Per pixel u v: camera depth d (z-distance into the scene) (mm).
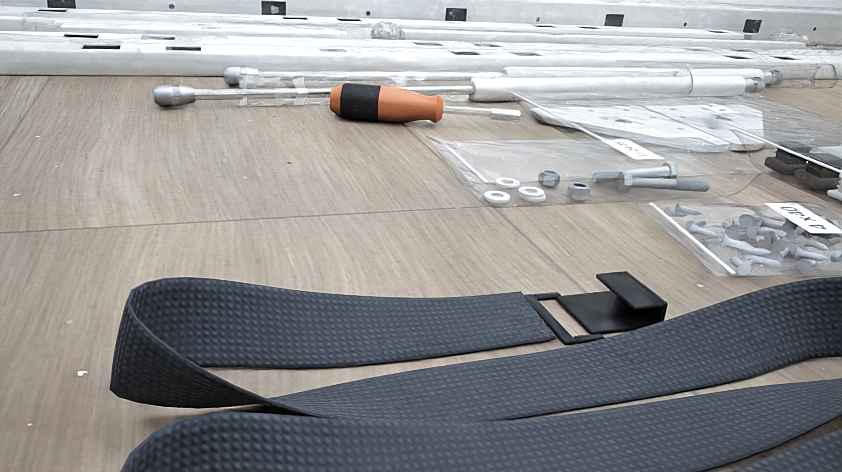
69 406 252
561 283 367
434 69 832
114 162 490
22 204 413
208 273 351
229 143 548
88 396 258
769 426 259
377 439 229
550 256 396
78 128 557
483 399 269
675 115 637
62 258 355
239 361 279
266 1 1088
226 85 728
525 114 700
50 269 344
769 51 1026
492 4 1160
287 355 283
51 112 594
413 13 1130
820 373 305
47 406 251
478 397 270
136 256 362
